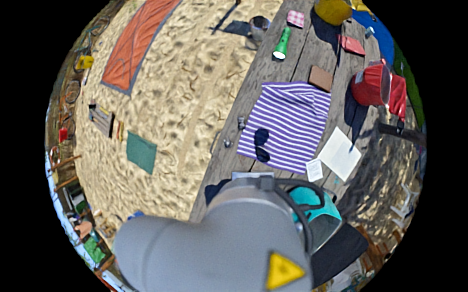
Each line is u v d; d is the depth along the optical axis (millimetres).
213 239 55
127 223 56
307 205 127
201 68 1282
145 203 1737
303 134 551
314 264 364
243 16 1099
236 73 1251
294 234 64
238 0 982
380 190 1210
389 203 1195
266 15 1058
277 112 550
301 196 477
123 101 1481
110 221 2220
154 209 1728
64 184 1450
